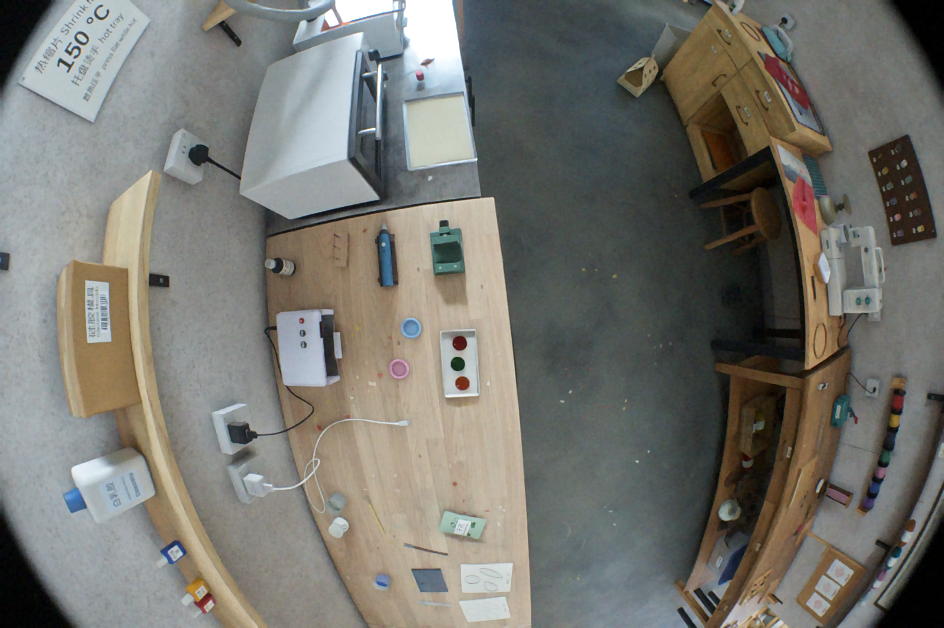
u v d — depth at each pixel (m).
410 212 0.666
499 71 1.506
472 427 0.648
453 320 0.657
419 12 0.694
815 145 0.656
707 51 0.940
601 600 1.370
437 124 0.670
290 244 0.668
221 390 0.457
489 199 0.666
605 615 1.359
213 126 0.423
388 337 0.657
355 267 0.663
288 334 0.574
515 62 1.508
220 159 0.469
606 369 1.440
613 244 1.461
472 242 0.662
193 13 0.221
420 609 0.625
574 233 1.465
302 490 0.643
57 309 0.102
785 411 0.828
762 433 1.190
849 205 0.544
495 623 0.620
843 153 0.537
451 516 0.624
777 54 0.610
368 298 0.661
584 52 1.510
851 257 0.651
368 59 0.512
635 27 1.523
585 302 1.453
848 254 0.671
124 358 0.175
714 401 1.422
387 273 0.632
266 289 0.670
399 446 0.648
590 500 1.412
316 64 0.459
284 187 0.485
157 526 0.181
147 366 0.198
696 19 1.537
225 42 0.365
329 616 0.480
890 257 0.370
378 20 0.527
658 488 1.407
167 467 0.186
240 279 0.566
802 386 0.739
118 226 0.196
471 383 0.649
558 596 1.380
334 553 0.636
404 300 0.660
